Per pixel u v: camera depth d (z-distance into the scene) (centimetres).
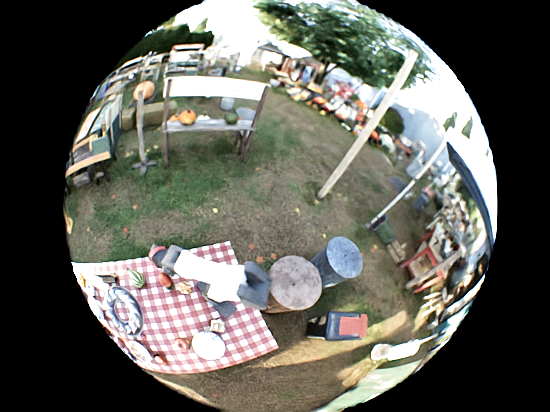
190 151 246.7
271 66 1099.8
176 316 52.8
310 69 919.7
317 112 658.8
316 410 55.3
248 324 62.8
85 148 106.7
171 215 172.2
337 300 176.8
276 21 608.1
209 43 729.3
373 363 121.5
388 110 1066.0
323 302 170.2
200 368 39.9
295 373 106.2
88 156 106.8
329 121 627.9
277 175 281.3
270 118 431.7
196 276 38.7
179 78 128.6
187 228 169.2
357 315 119.6
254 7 437.4
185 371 35.1
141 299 49.3
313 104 728.3
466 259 279.6
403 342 147.0
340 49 582.4
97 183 137.6
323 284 154.6
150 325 43.6
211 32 673.1
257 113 212.7
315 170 334.8
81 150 99.6
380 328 162.0
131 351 24.6
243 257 175.6
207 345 43.8
